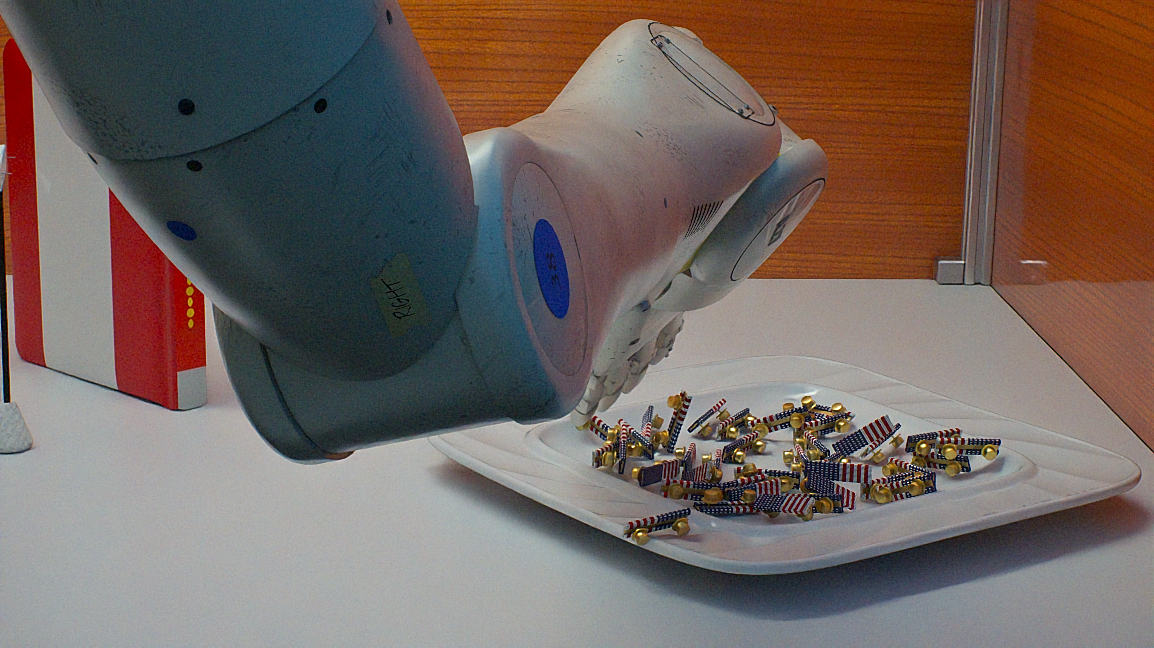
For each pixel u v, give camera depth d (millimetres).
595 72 976
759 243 1083
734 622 1168
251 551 1248
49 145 1521
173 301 1466
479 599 1190
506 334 705
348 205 652
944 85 1824
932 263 1857
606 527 1229
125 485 1345
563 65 1801
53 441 1419
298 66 621
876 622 1172
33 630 1139
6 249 1804
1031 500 1277
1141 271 1472
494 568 1232
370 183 652
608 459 1339
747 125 996
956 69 1822
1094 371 1571
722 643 1142
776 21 1804
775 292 1808
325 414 732
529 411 725
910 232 1850
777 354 1640
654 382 1474
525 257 720
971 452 1355
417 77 663
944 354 1649
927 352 1653
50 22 611
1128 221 1499
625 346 1208
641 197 879
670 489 1290
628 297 870
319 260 661
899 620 1176
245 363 724
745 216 1059
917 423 1413
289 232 650
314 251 658
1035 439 1387
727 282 1096
